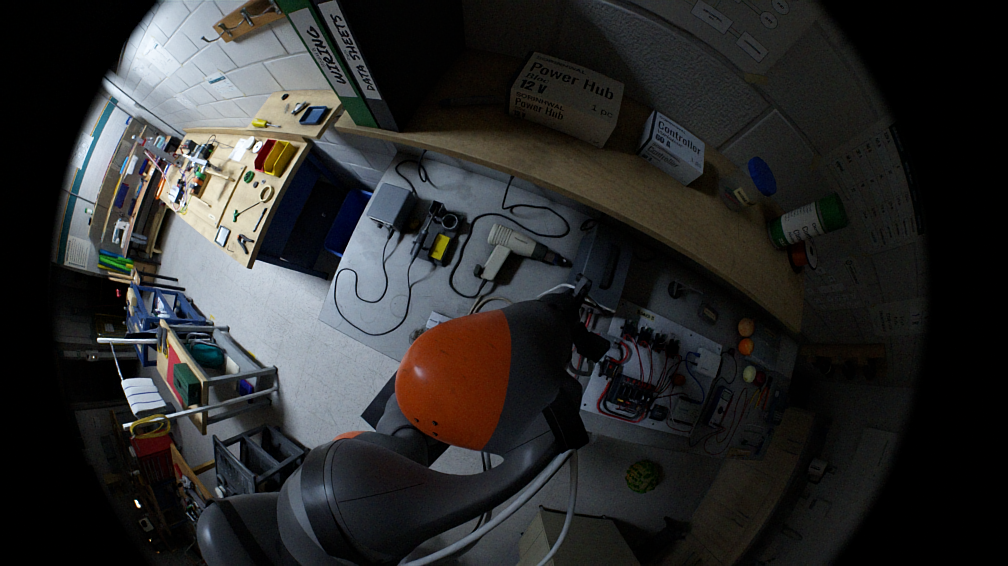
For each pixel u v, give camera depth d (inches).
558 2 9.54
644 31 9.13
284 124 23.64
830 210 6.93
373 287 33.93
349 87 10.49
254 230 38.82
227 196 39.54
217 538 3.07
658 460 63.47
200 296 69.28
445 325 8.95
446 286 33.94
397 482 6.44
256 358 66.96
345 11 5.33
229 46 12.49
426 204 35.20
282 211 45.68
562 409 7.37
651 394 30.36
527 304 11.70
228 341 60.40
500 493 6.49
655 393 31.07
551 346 9.44
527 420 7.28
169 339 36.34
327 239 58.90
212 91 22.60
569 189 13.91
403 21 8.39
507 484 6.56
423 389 7.27
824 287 16.28
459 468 64.01
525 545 52.44
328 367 67.05
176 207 40.80
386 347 33.05
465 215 35.00
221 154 42.09
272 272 70.22
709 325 33.26
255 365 60.02
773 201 14.18
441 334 8.37
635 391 30.00
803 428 33.82
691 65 9.57
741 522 36.05
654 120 12.49
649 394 30.02
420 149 33.71
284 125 23.61
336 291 33.87
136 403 15.70
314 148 45.23
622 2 7.82
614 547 43.86
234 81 20.91
